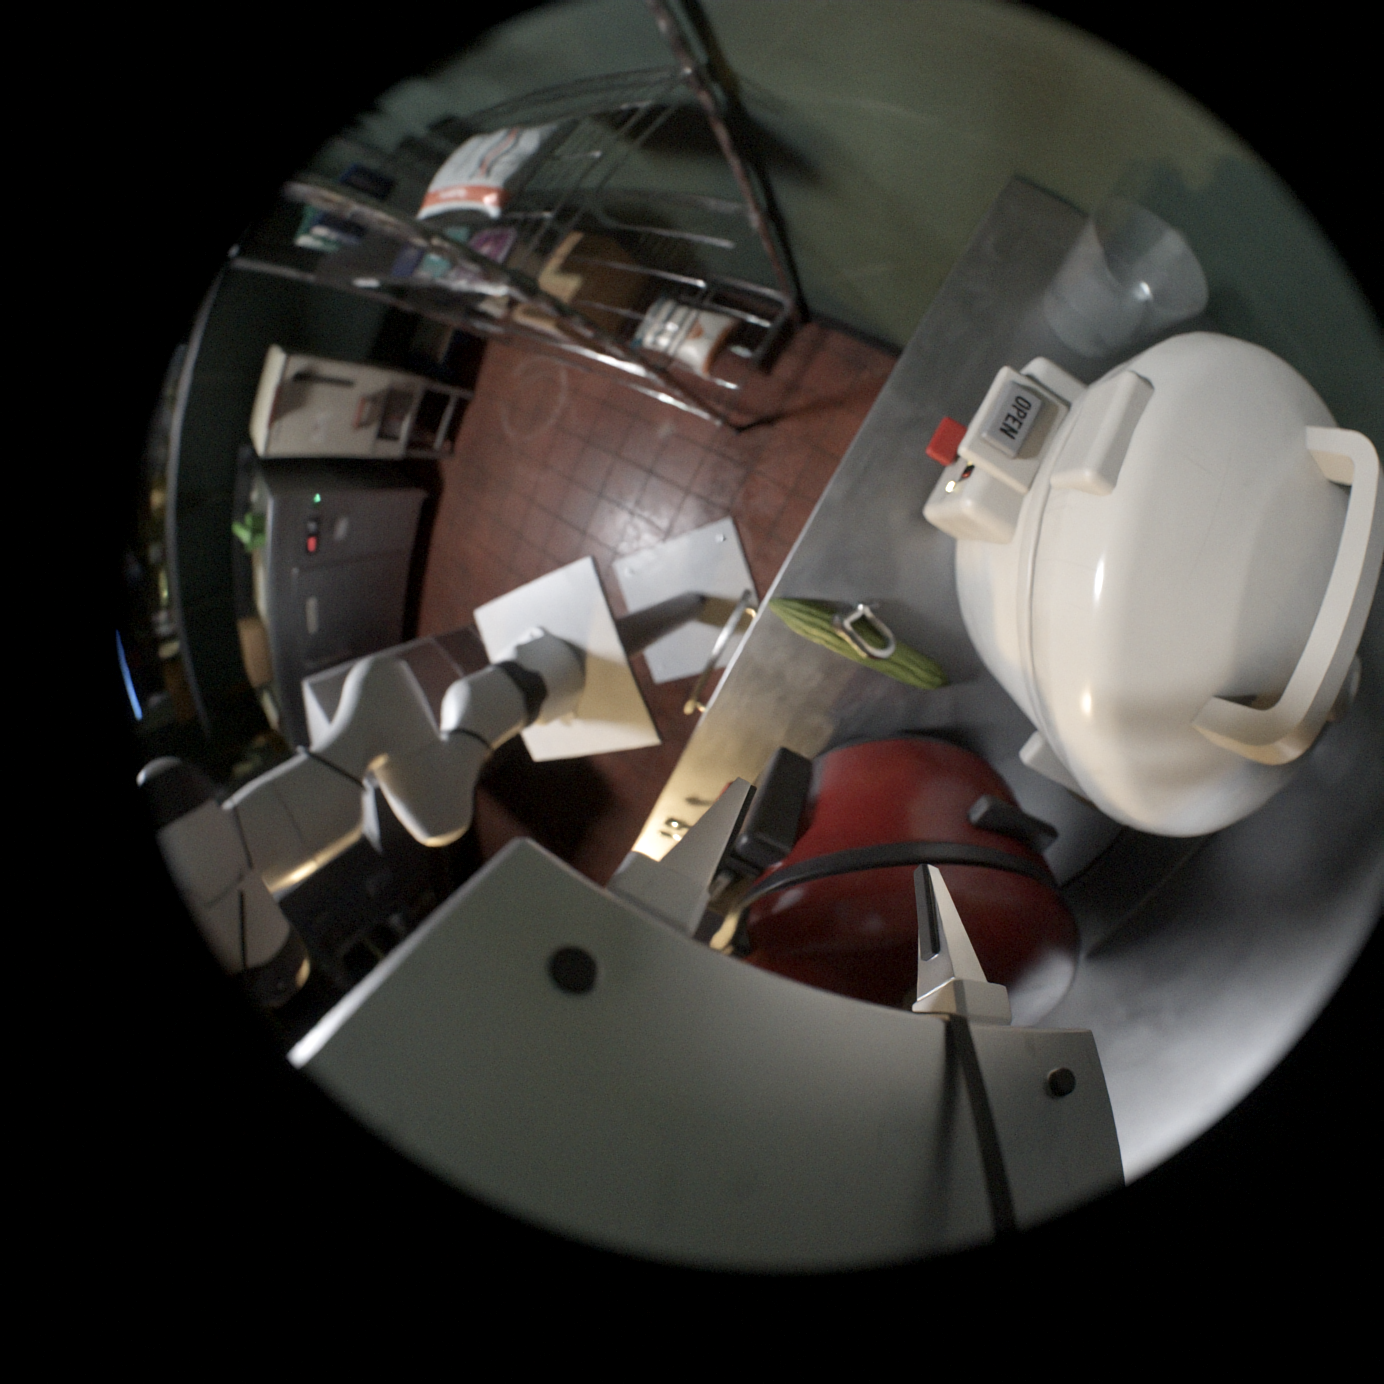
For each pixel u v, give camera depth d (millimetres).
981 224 284
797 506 1219
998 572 221
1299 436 77
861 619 381
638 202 636
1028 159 221
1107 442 117
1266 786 115
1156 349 111
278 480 677
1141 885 330
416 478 1468
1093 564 129
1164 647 117
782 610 392
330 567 979
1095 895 390
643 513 1305
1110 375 145
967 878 197
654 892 56
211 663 685
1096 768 146
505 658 590
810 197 488
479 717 458
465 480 1412
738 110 292
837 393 1124
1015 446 174
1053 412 172
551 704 613
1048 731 189
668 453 1248
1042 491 167
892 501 374
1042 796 409
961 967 64
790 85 225
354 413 817
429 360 1221
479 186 229
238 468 608
